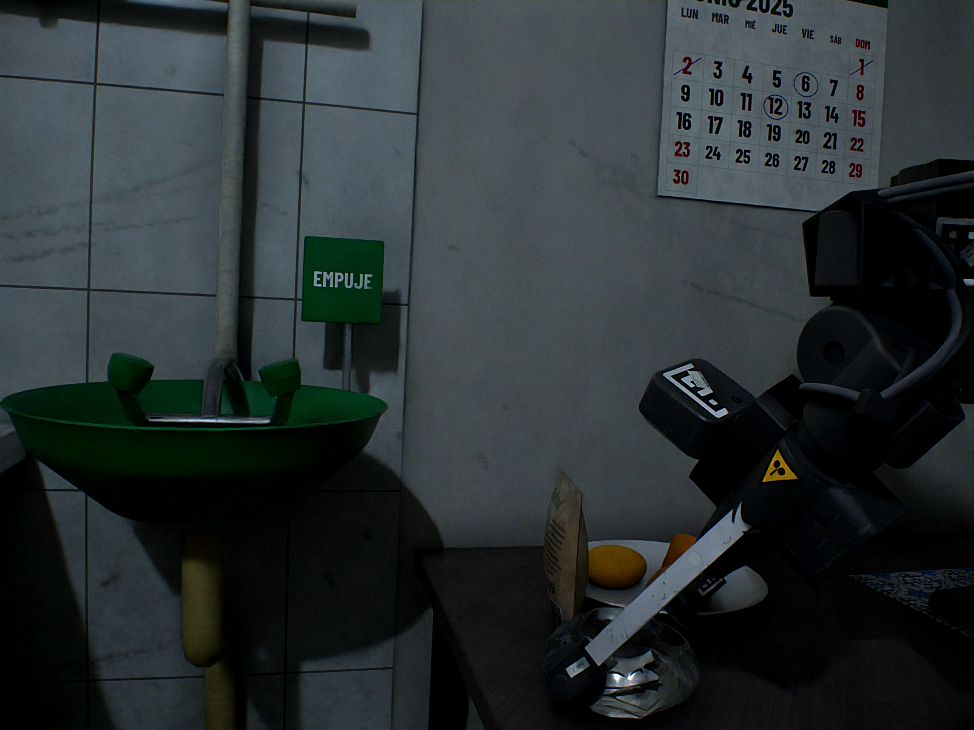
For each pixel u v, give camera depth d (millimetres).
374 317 742
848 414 352
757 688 559
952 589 714
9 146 723
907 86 958
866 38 935
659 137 885
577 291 876
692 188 895
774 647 632
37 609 761
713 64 889
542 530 889
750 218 920
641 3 867
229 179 729
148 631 788
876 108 945
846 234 355
